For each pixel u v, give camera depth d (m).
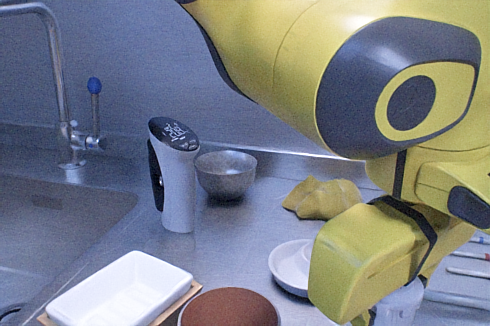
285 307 0.476
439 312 0.470
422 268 0.402
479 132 0.306
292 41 0.261
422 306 0.479
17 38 0.862
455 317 0.463
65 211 0.782
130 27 0.786
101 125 0.876
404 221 0.370
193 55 0.771
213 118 0.801
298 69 0.253
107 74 0.832
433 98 0.249
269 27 0.283
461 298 0.467
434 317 0.463
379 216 0.362
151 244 0.589
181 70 0.787
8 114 0.934
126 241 0.595
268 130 0.779
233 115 0.788
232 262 0.552
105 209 0.756
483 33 0.267
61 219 0.791
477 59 0.253
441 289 0.501
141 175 0.796
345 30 0.236
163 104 0.821
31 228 0.818
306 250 0.553
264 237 0.606
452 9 0.253
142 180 0.776
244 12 0.309
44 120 0.912
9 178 0.796
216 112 0.796
